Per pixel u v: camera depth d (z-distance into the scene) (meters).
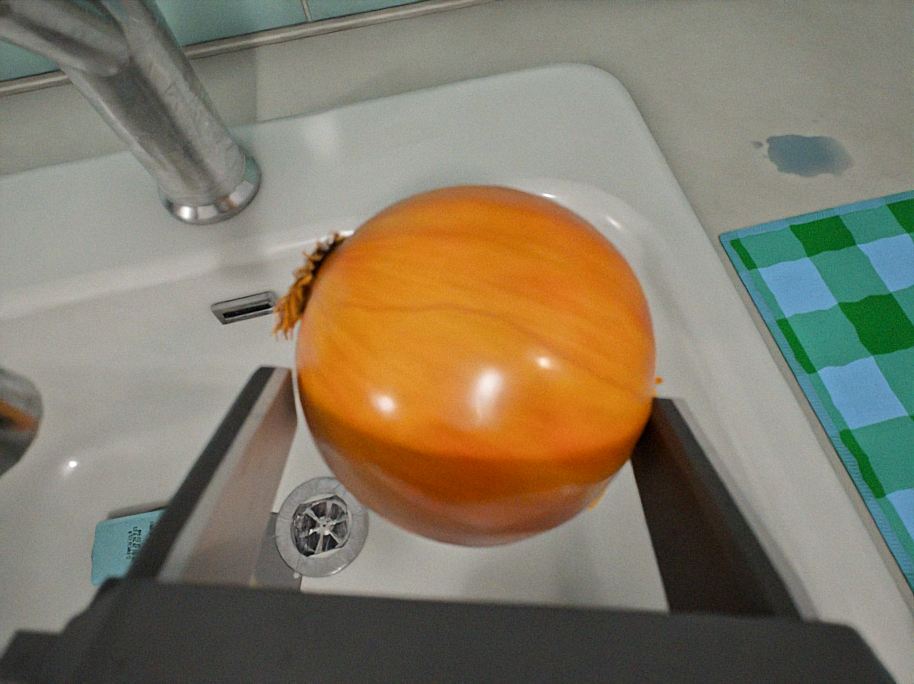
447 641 0.058
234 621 0.058
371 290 0.100
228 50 0.332
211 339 0.302
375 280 0.101
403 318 0.096
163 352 0.302
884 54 0.317
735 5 0.339
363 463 0.103
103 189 0.277
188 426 0.351
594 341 0.098
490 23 0.338
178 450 0.350
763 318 0.245
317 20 0.335
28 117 0.314
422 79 0.318
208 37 0.327
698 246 0.253
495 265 0.096
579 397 0.095
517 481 0.097
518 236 0.101
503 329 0.093
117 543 0.317
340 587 0.316
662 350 0.255
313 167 0.279
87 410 0.328
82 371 0.298
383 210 0.120
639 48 0.325
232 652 0.055
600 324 0.099
